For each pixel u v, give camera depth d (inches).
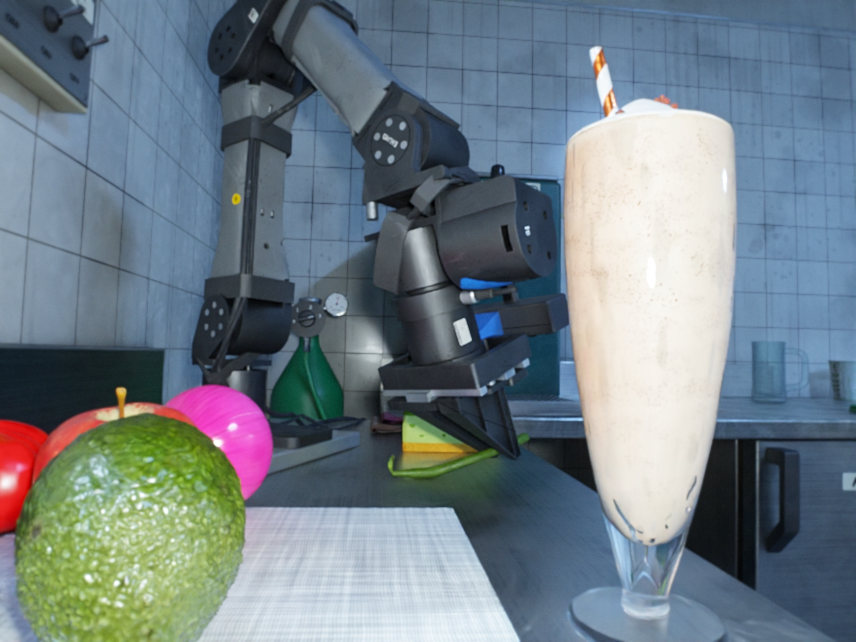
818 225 66.64
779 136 66.89
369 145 16.88
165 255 35.36
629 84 65.59
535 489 17.32
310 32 19.59
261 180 21.85
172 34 35.05
